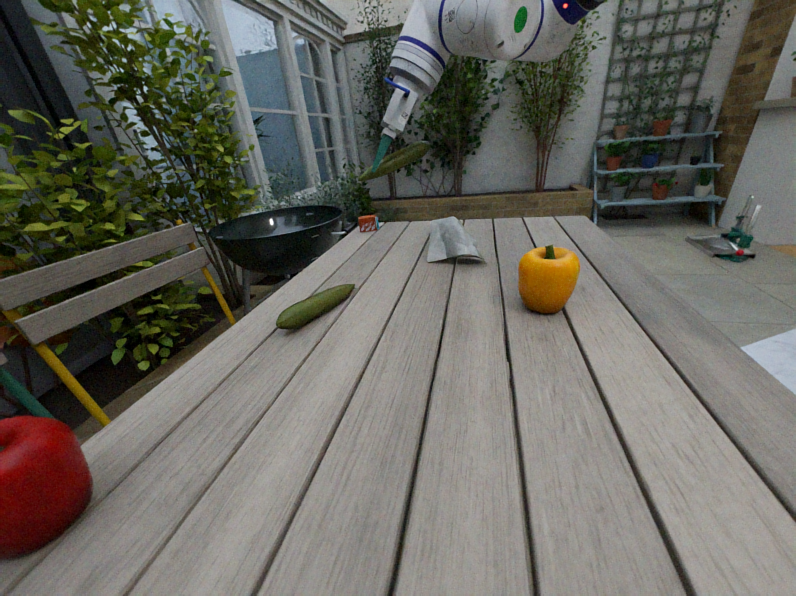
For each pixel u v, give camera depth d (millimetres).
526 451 269
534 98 2930
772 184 2311
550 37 534
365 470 268
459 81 2914
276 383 378
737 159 2618
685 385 317
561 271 407
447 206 3308
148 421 342
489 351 395
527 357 378
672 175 3112
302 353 428
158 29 1113
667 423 281
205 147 1257
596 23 2749
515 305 489
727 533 205
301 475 269
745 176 2549
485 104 3215
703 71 2721
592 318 438
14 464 209
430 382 359
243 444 303
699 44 2662
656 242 2606
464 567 202
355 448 288
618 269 569
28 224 798
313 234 990
